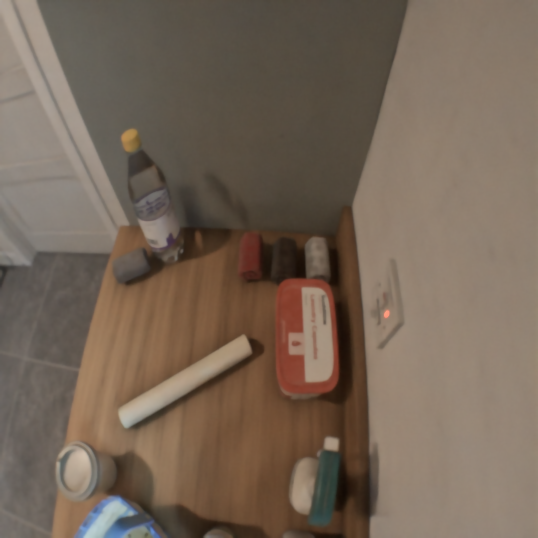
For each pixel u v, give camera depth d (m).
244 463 0.528
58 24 0.342
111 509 0.417
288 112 0.484
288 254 0.653
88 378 0.586
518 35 0.141
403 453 0.327
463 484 0.203
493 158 0.190
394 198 0.407
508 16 0.146
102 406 0.563
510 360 0.170
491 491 0.168
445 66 0.247
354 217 0.634
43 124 1.046
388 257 0.429
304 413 0.567
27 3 0.579
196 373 0.560
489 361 0.193
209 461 0.528
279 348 0.499
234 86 0.450
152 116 0.497
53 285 1.734
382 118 0.449
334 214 0.679
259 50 0.399
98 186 1.224
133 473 0.512
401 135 0.375
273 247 0.692
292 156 0.560
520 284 0.164
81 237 1.691
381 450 0.398
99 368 0.597
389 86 0.410
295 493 0.430
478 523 0.174
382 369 0.428
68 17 0.336
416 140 0.329
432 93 0.281
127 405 0.533
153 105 0.479
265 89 0.452
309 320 0.520
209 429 0.553
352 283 0.571
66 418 1.394
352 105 0.459
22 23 0.621
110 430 0.544
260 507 0.495
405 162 0.365
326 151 0.543
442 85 0.258
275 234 0.741
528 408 0.146
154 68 0.423
